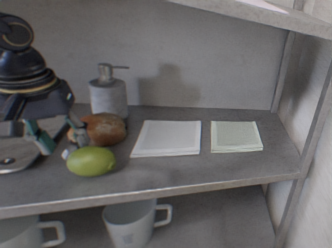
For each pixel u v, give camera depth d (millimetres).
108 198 415
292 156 668
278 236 741
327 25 450
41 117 368
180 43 645
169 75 675
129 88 648
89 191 409
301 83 811
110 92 546
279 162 628
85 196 400
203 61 696
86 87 603
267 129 760
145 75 648
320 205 653
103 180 435
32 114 356
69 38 541
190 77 703
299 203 779
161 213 794
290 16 390
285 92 881
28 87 331
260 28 719
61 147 474
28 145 437
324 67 670
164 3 584
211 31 664
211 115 739
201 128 664
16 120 311
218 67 724
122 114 593
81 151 411
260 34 728
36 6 492
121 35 580
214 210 861
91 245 655
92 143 482
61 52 547
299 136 805
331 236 596
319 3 717
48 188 394
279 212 949
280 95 848
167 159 525
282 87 834
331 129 620
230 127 694
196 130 633
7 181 385
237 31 694
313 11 752
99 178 437
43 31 516
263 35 734
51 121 506
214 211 858
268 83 830
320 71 690
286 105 915
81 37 549
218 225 814
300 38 794
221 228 807
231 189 969
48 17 509
